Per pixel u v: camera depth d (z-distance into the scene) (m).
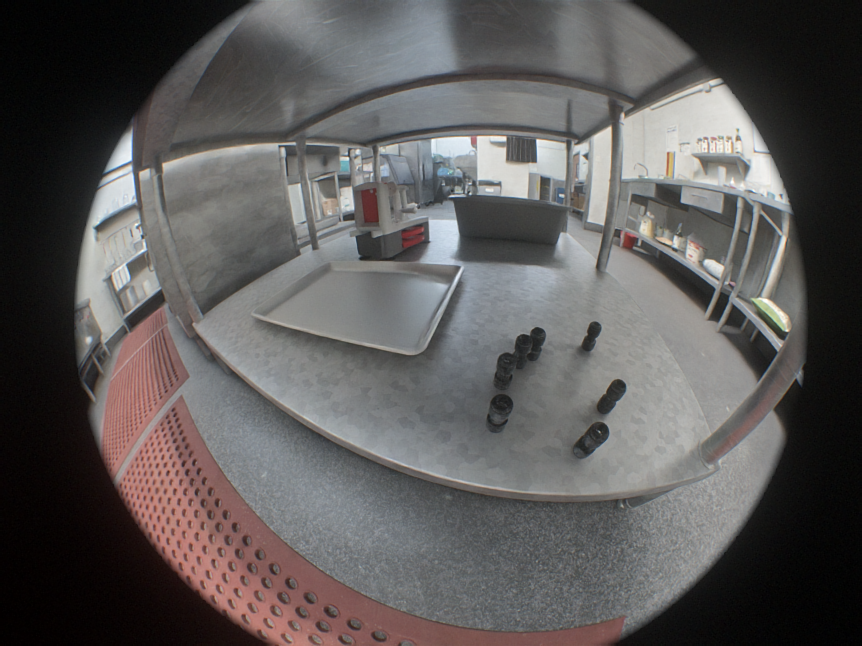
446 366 0.291
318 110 0.465
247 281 0.726
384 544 0.232
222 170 0.436
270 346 0.326
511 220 0.813
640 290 1.017
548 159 5.986
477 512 0.287
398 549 0.226
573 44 0.136
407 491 0.327
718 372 0.384
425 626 0.092
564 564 0.165
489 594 0.145
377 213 0.626
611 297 0.443
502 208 0.791
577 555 0.172
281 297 0.471
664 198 1.137
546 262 0.638
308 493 0.293
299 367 0.286
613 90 0.243
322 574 0.153
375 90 0.427
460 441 0.199
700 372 0.425
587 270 0.594
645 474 0.121
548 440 0.188
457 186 7.471
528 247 0.783
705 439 0.108
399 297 0.457
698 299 0.932
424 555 0.218
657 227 1.549
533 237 0.833
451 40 0.205
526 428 0.205
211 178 0.404
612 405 0.190
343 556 0.198
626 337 0.313
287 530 0.211
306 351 0.317
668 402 0.183
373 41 0.183
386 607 0.121
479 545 0.231
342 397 0.245
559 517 0.249
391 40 0.191
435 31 0.173
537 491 0.145
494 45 0.211
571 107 0.455
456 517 0.281
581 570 0.142
